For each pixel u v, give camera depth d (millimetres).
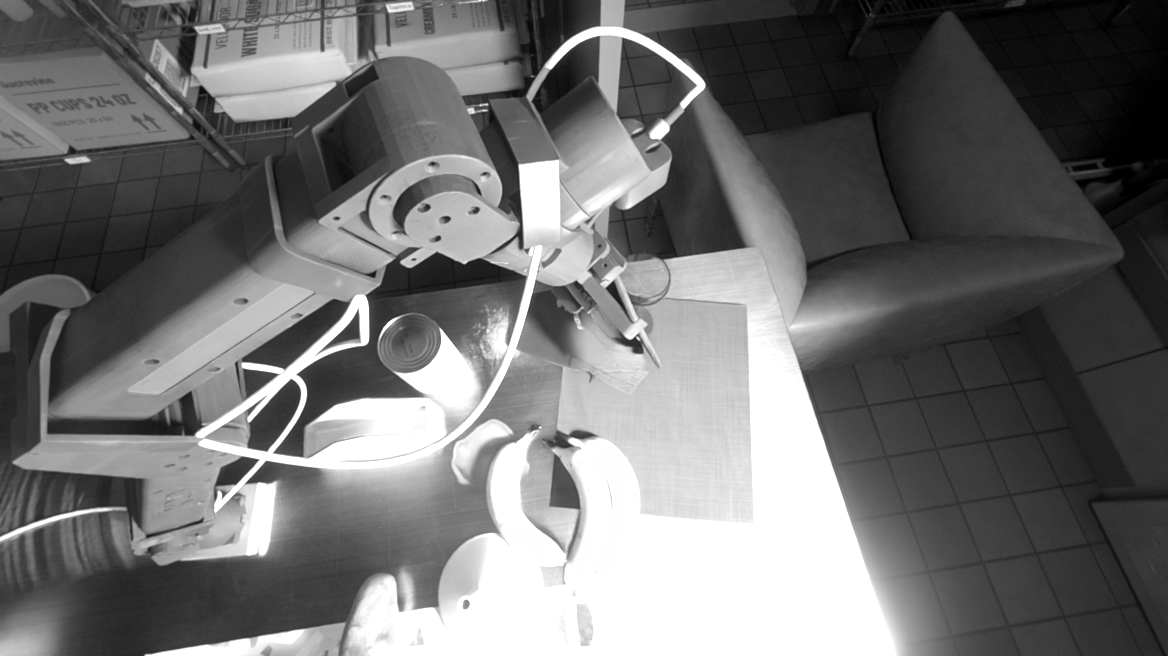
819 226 1214
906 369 1592
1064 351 1503
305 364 324
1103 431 1421
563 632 560
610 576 581
